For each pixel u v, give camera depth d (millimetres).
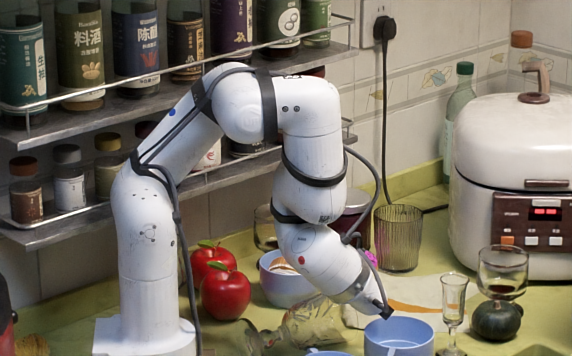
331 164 1925
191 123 1999
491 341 2162
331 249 1973
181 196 2170
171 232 1921
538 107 2385
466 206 2330
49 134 1973
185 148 2011
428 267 2404
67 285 2217
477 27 2722
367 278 2016
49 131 1982
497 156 2262
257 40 2289
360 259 2015
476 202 2308
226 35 2194
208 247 2289
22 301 2167
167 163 2011
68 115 2044
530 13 2744
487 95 2471
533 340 2164
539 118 2332
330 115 1900
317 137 1904
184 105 1999
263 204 2461
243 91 1875
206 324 2218
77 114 2048
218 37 2201
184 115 1999
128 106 2079
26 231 2040
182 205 2334
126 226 1906
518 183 2263
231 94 1879
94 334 2000
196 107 1944
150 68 2093
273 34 2260
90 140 2171
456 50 2699
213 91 1937
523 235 2285
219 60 2217
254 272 2389
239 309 2202
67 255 2201
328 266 1975
